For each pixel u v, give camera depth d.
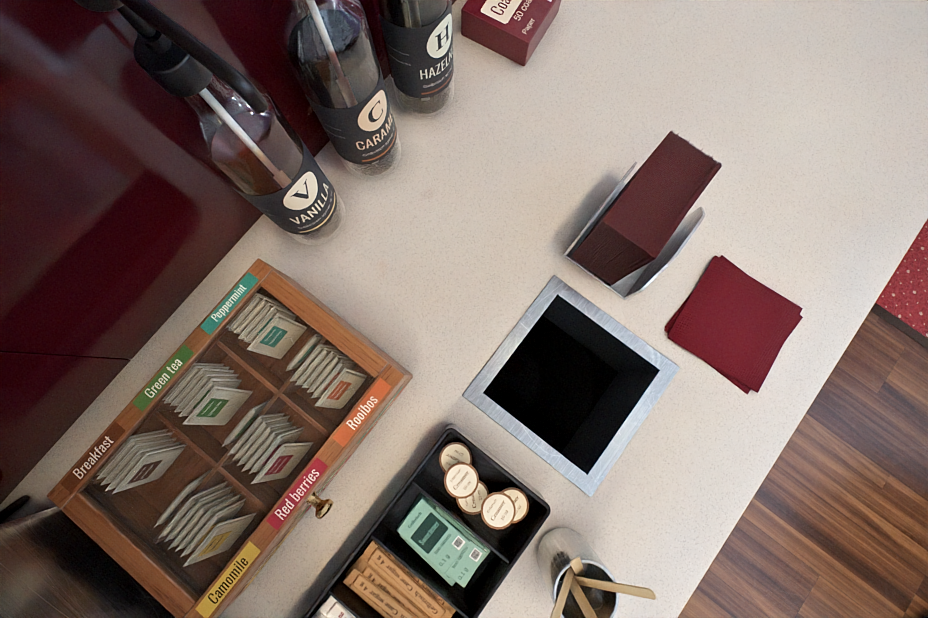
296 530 0.459
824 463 1.333
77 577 0.366
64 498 0.388
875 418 1.356
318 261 0.509
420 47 0.420
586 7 0.568
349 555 0.416
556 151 0.533
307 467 0.393
